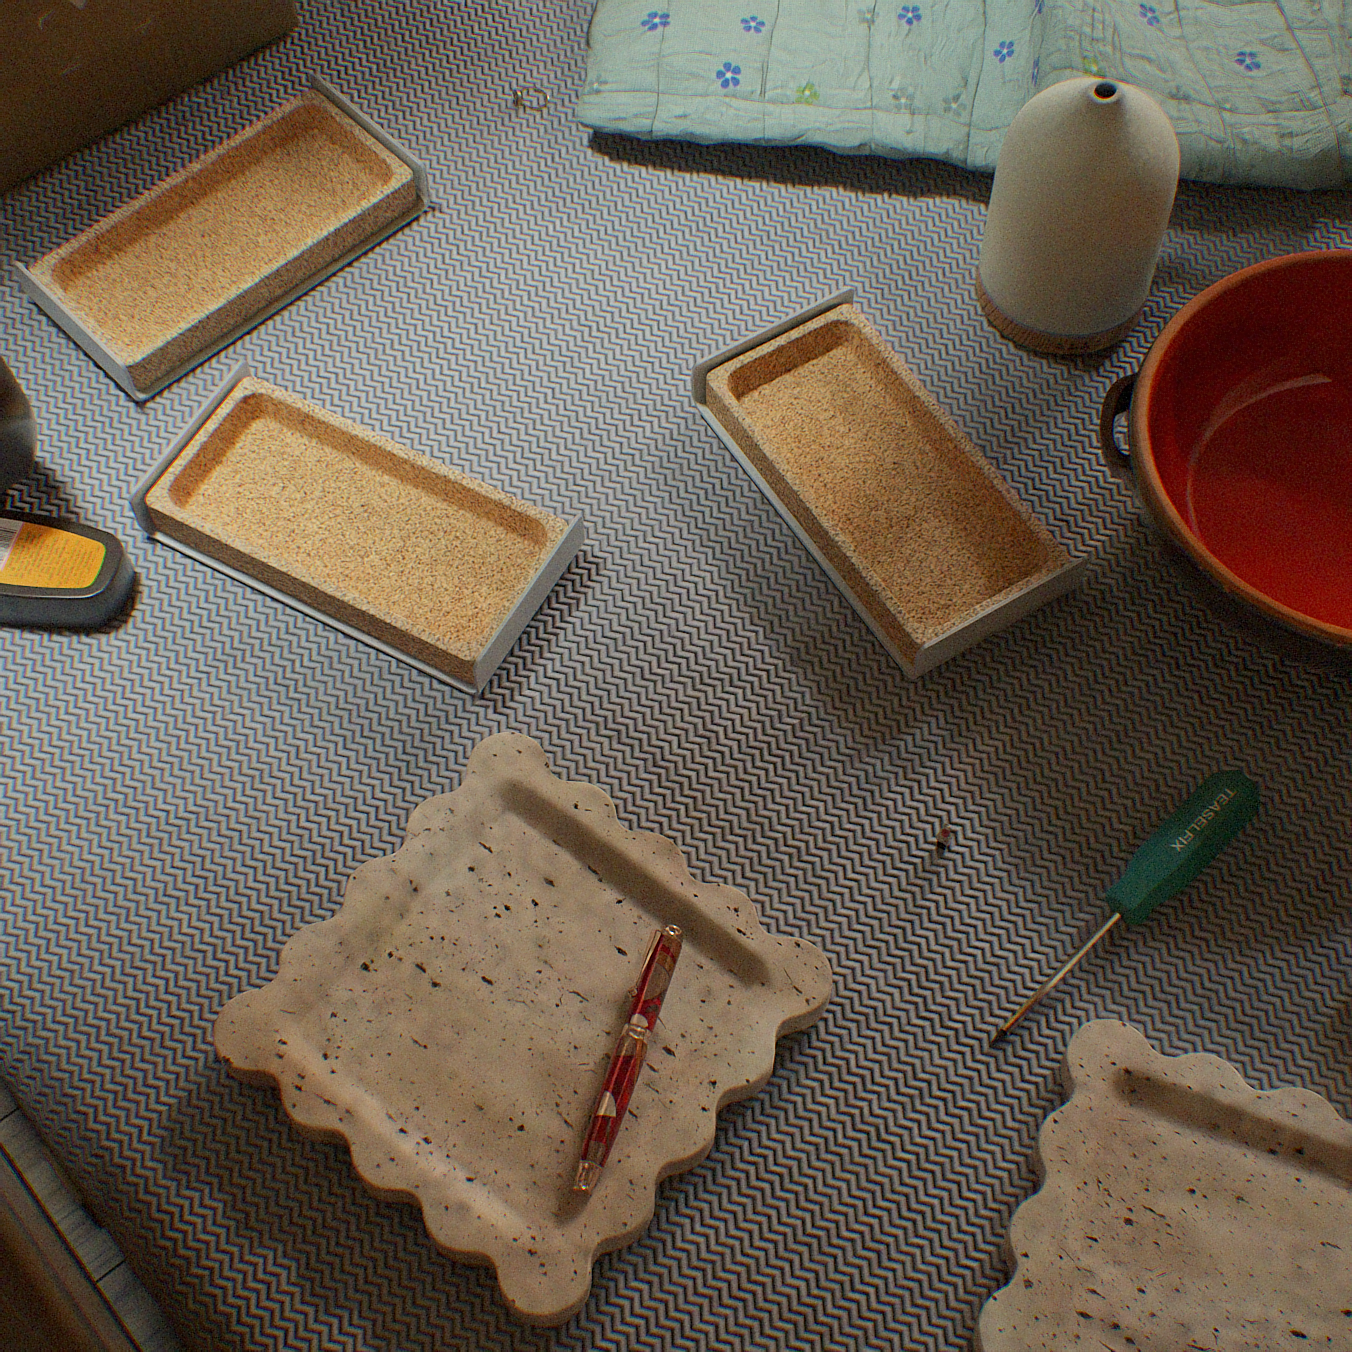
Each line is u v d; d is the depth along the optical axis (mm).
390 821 1086
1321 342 1195
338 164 1299
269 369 1233
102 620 1140
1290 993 1037
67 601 1124
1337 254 1159
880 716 1116
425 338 1244
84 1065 1021
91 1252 1324
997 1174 992
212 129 1329
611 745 1108
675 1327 958
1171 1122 991
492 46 1364
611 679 1127
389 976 1026
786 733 1111
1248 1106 987
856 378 1214
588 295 1260
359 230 1265
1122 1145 985
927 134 1268
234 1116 1008
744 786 1095
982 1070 1017
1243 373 1192
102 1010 1035
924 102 1277
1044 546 1134
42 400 1222
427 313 1254
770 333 1203
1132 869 1049
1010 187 1153
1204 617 1145
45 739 1111
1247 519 1159
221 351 1239
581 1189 961
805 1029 1029
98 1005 1037
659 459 1199
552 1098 995
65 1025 1031
